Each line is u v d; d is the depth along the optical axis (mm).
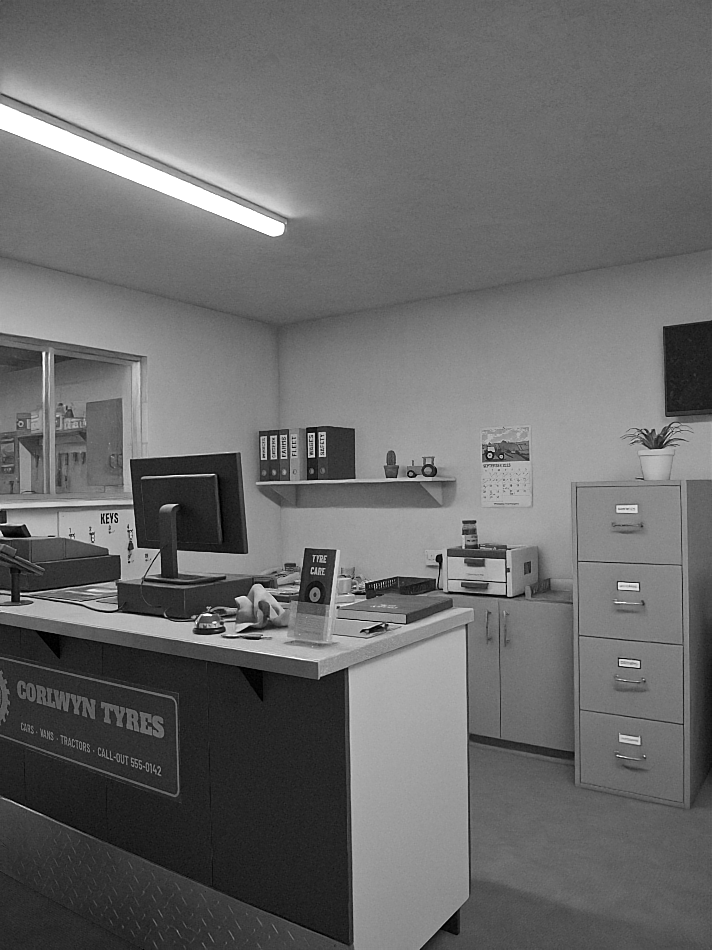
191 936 1925
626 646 3006
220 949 1863
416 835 1885
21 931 2120
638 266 3573
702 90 1982
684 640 2877
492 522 4020
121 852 2090
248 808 1807
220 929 1863
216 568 4384
